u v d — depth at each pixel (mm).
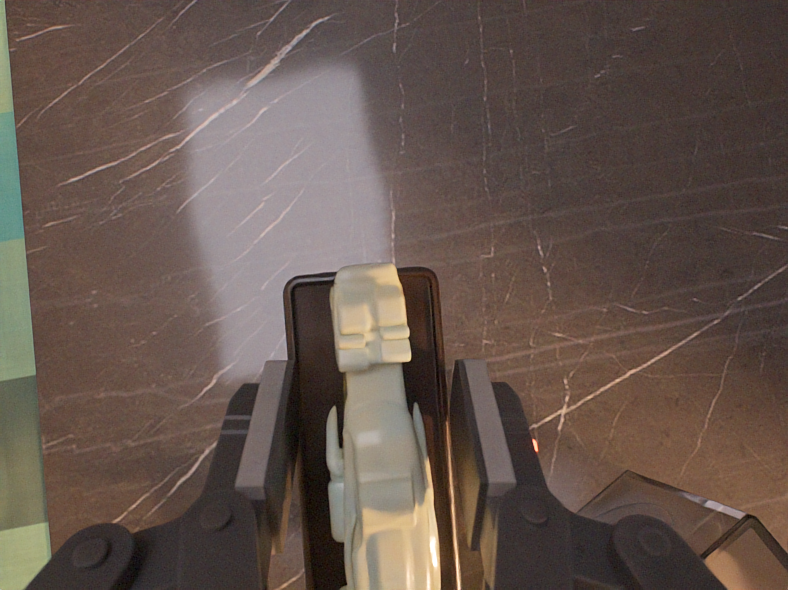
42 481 215
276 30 245
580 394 223
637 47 246
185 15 245
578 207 235
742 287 230
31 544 211
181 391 220
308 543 138
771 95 244
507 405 123
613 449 219
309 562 138
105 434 217
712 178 237
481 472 103
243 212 232
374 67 243
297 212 232
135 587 88
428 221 233
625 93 243
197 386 221
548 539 91
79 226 230
